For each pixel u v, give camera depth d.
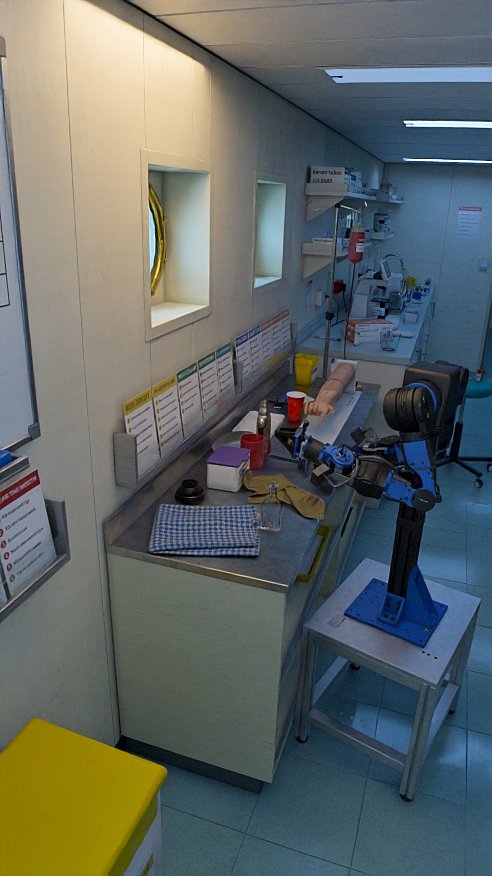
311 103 2.517
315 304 3.577
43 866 0.959
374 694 2.096
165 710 1.688
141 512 1.682
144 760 1.166
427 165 5.544
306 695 1.807
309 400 2.686
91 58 1.181
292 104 2.547
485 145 3.775
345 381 2.541
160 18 1.379
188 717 1.667
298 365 2.905
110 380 1.451
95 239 1.299
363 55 1.668
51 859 0.971
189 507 1.702
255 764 1.648
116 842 1.005
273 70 1.912
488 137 3.360
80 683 1.520
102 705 1.657
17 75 0.995
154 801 1.134
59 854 0.980
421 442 1.396
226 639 1.518
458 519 3.308
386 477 1.446
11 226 1.022
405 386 1.510
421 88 2.092
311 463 2.057
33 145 1.063
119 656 1.671
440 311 5.964
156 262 1.904
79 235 1.241
